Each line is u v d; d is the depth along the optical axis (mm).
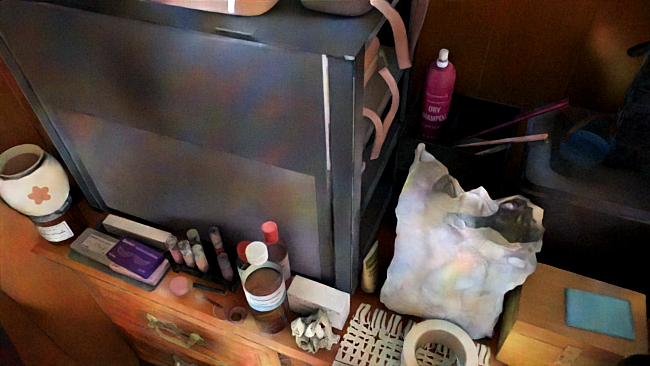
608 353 630
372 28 533
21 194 827
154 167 857
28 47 792
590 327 646
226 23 554
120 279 894
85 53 781
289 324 819
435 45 911
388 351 773
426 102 792
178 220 971
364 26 537
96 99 752
